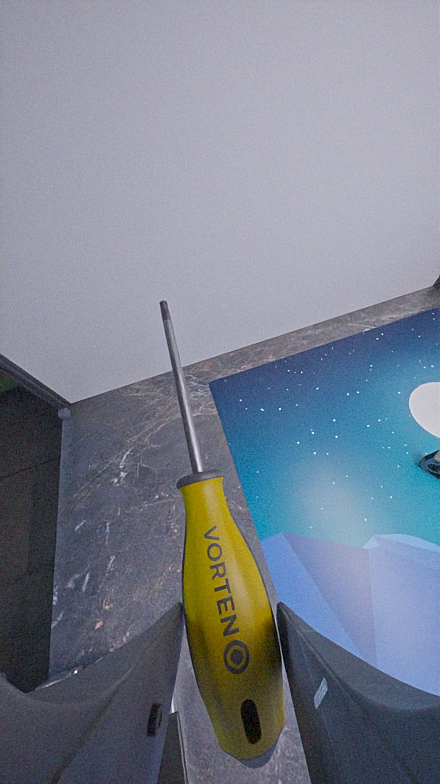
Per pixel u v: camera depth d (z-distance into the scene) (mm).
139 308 425
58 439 1553
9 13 188
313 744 69
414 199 403
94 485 472
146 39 214
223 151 288
